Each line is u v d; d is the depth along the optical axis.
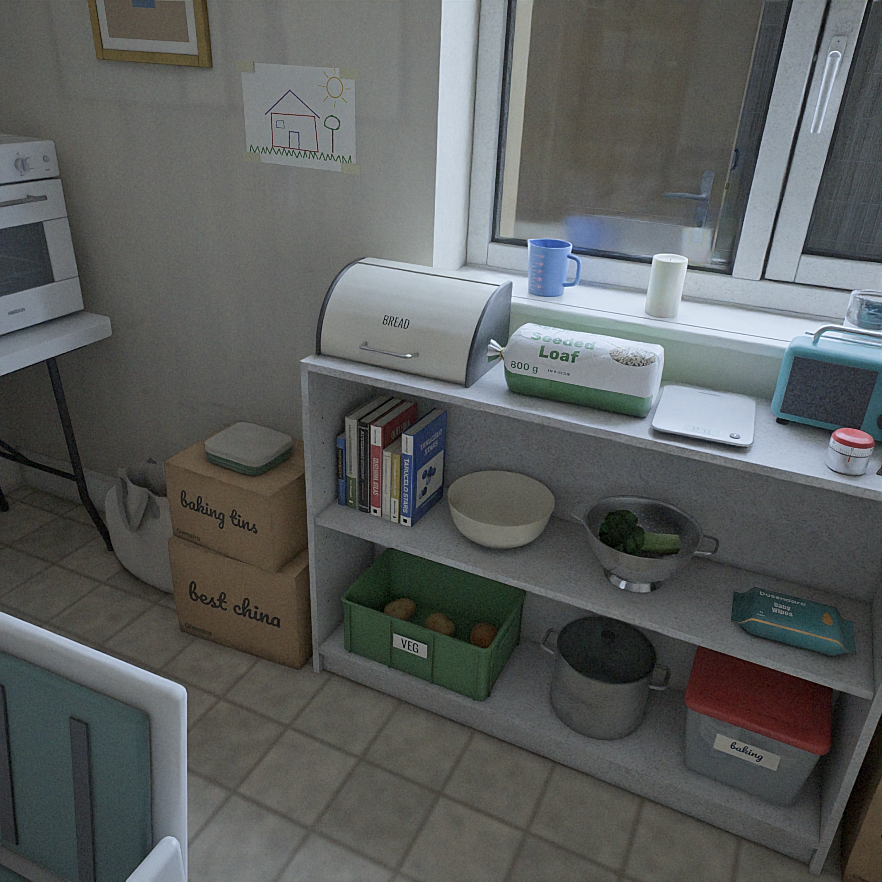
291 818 1.645
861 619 1.556
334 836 1.612
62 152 2.122
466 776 1.754
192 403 2.289
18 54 2.054
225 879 1.525
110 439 2.518
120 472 2.198
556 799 1.710
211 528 1.942
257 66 1.766
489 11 1.678
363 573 1.996
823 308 1.622
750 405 1.469
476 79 1.757
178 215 2.034
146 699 0.786
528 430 1.789
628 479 1.727
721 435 1.348
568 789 1.734
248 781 1.722
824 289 1.611
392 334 1.586
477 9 1.684
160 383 2.314
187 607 2.088
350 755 1.793
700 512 1.684
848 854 1.550
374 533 1.758
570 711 1.752
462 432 1.870
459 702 1.834
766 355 1.492
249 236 1.962
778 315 1.651
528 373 1.478
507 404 1.476
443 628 1.980
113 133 2.021
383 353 1.556
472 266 1.926
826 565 1.610
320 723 1.873
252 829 1.620
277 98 1.775
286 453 1.948
